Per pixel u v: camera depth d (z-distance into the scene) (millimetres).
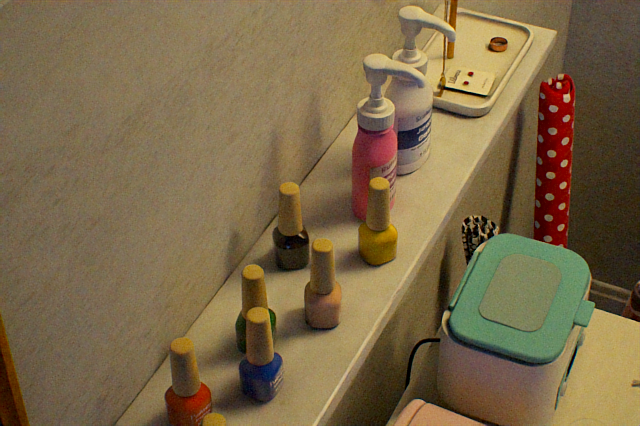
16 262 720
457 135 1171
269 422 899
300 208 997
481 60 1260
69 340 804
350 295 1002
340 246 1048
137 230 849
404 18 1034
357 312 987
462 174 1125
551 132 1886
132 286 866
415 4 1286
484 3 1545
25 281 735
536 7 1832
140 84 796
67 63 711
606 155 2235
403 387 1721
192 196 916
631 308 1647
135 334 892
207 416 801
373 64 985
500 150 1879
